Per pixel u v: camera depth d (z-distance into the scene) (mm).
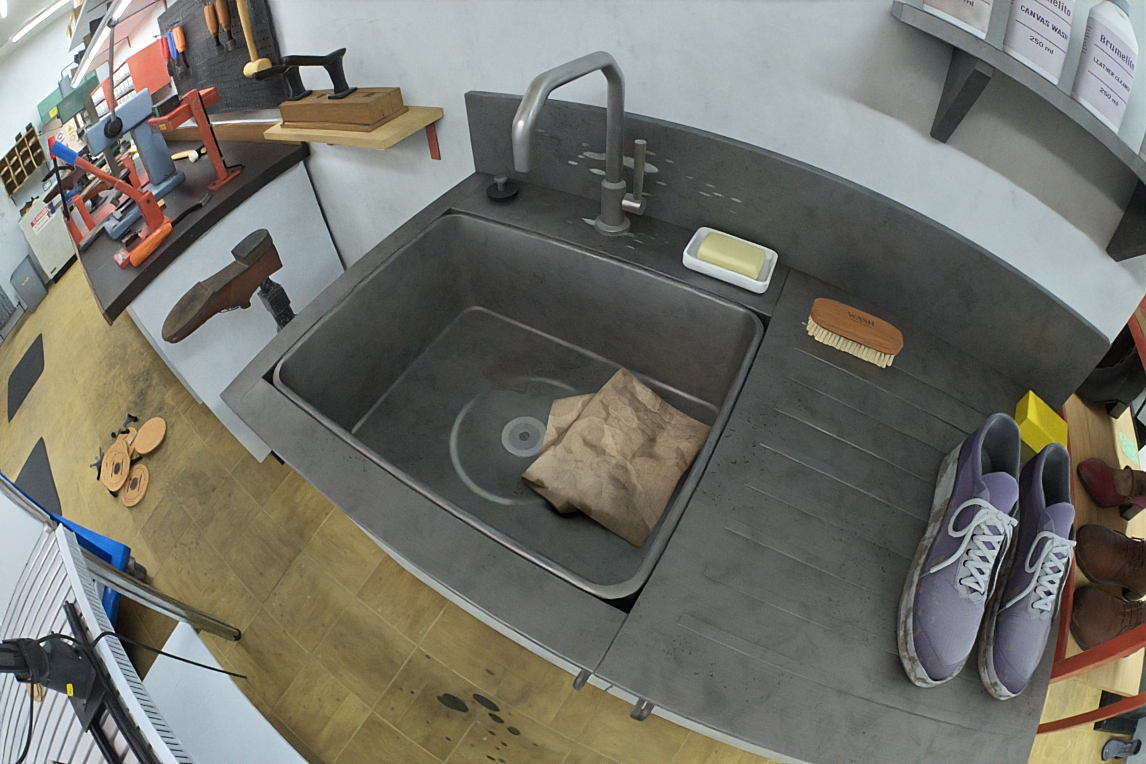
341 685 1038
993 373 524
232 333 1083
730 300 601
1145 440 1102
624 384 749
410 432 734
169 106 730
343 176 1055
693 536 419
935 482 431
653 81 553
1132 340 482
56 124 1863
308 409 508
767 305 593
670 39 492
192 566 1200
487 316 879
